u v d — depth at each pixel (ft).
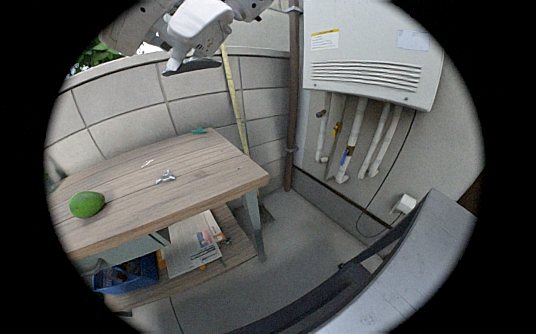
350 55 1.078
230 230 2.576
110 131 1.437
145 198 0.878
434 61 0.522
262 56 2.125
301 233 3.187
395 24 0.581
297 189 4.302
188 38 0.359
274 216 3.677
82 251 0.458
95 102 1.132
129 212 0.755
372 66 0.967
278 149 3.606
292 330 0.988
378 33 0.745
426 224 0.587
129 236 0.656
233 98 2.002
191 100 1.935
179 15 0.287
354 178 2.489
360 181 2.393
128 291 1.297
